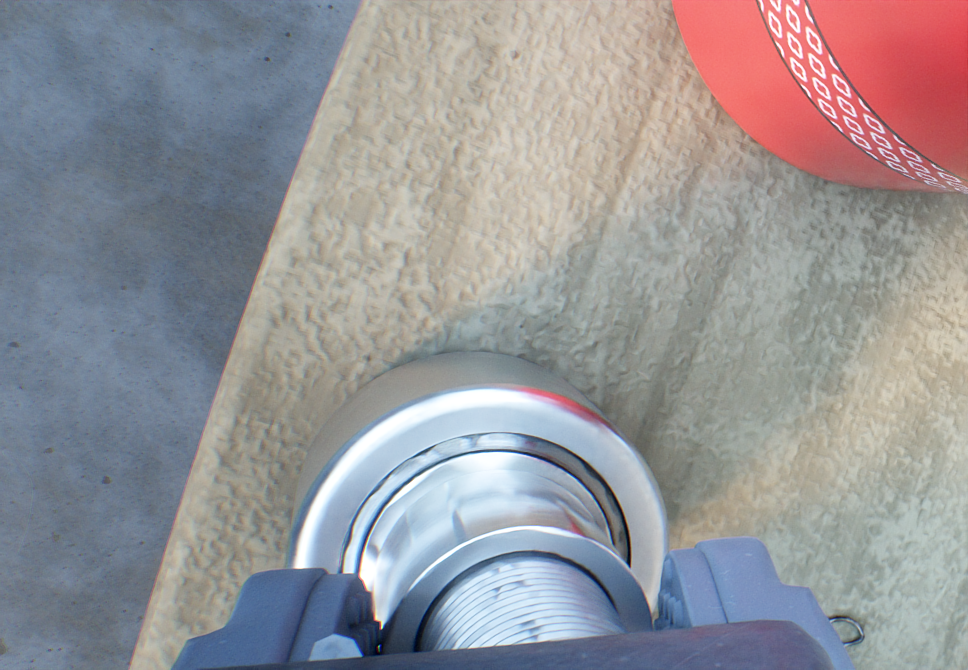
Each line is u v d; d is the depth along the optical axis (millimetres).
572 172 172
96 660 838
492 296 168
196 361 862
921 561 213
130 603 849
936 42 112
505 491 130
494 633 100
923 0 109
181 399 859
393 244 160
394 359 161
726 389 189
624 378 180
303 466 151
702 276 185
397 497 134
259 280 152
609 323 178
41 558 812
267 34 867
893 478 208
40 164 791
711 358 187
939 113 124
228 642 87
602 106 174
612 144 175
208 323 865
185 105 841
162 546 859
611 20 173
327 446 139
